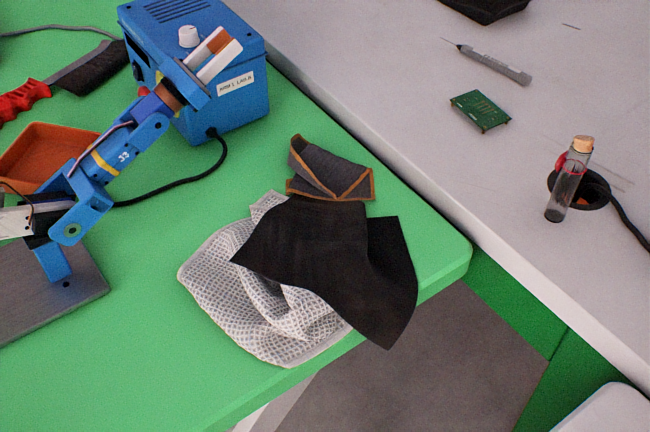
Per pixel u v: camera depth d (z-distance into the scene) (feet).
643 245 2.149
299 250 2.085
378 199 2.394
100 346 1.970
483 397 4.451
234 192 2.416
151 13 2.520
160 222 2.313
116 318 2.039
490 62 2.877
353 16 3.133
